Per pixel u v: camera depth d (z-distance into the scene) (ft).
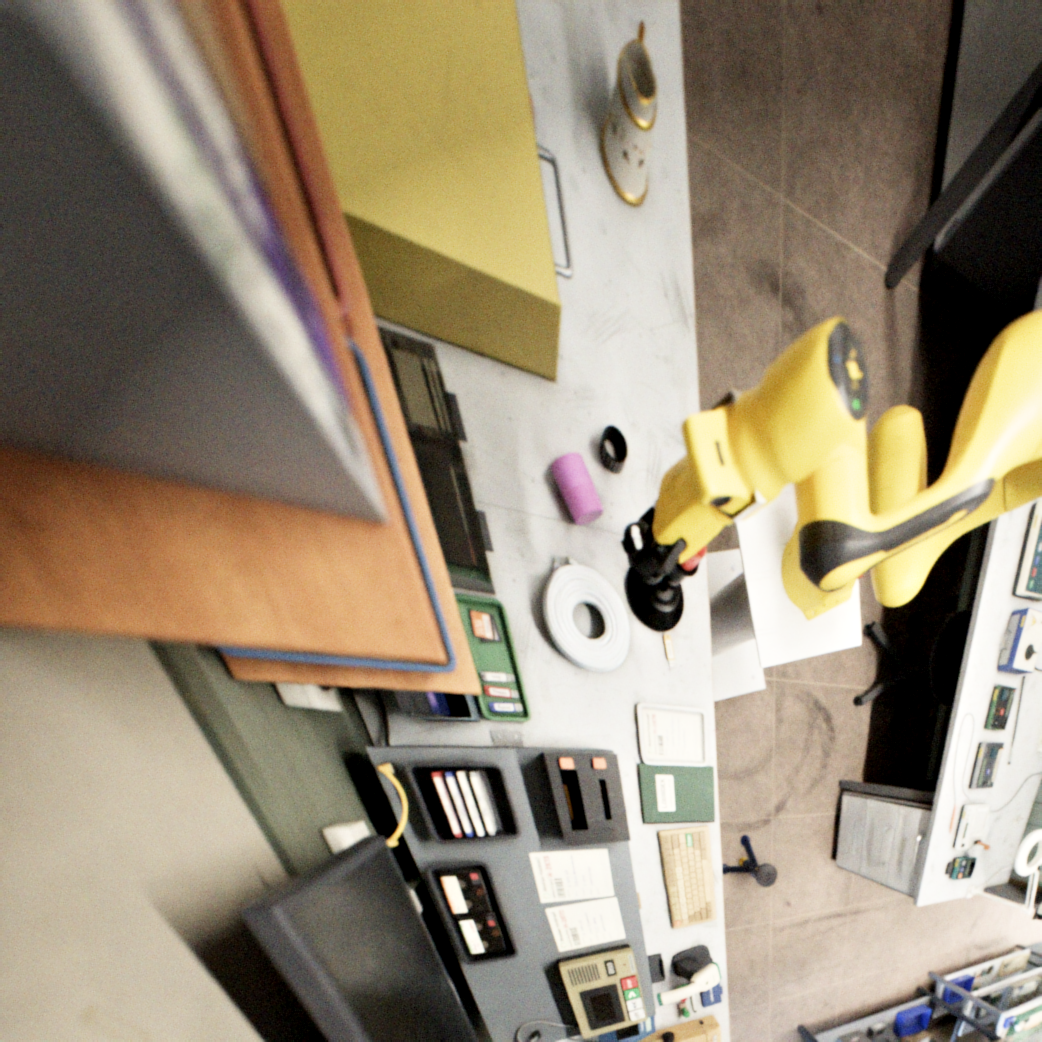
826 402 1.357
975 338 5.206
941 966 11.411
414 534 1.426
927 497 1.666
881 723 7.056
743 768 6.266
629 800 3.520
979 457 1.592
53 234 0.395
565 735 3.104
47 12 0.273
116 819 0.986
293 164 1.141
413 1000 1.622
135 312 0.467
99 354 0.521
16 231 0.394
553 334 2.063
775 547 3.155
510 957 2.751
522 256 1.820
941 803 5.256
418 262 1.762
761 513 3.020
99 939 0.890
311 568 0.903
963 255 4.475
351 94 1.507
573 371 2.360
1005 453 1.599
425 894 2.646
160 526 0.800
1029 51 3.482
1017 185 3.911
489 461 2.361
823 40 3.662
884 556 1.839
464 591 2.539
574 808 2.606
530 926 2.828
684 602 3.049
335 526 0.894
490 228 1.754
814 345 1.298
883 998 10.772
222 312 0.465
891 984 10.660
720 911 4.449
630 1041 4.196
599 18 1.935
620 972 3.127
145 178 0.353
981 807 5.473
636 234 2.253
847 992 9.938
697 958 4.520
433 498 2.073
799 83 3.704
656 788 3.531
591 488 2.473
